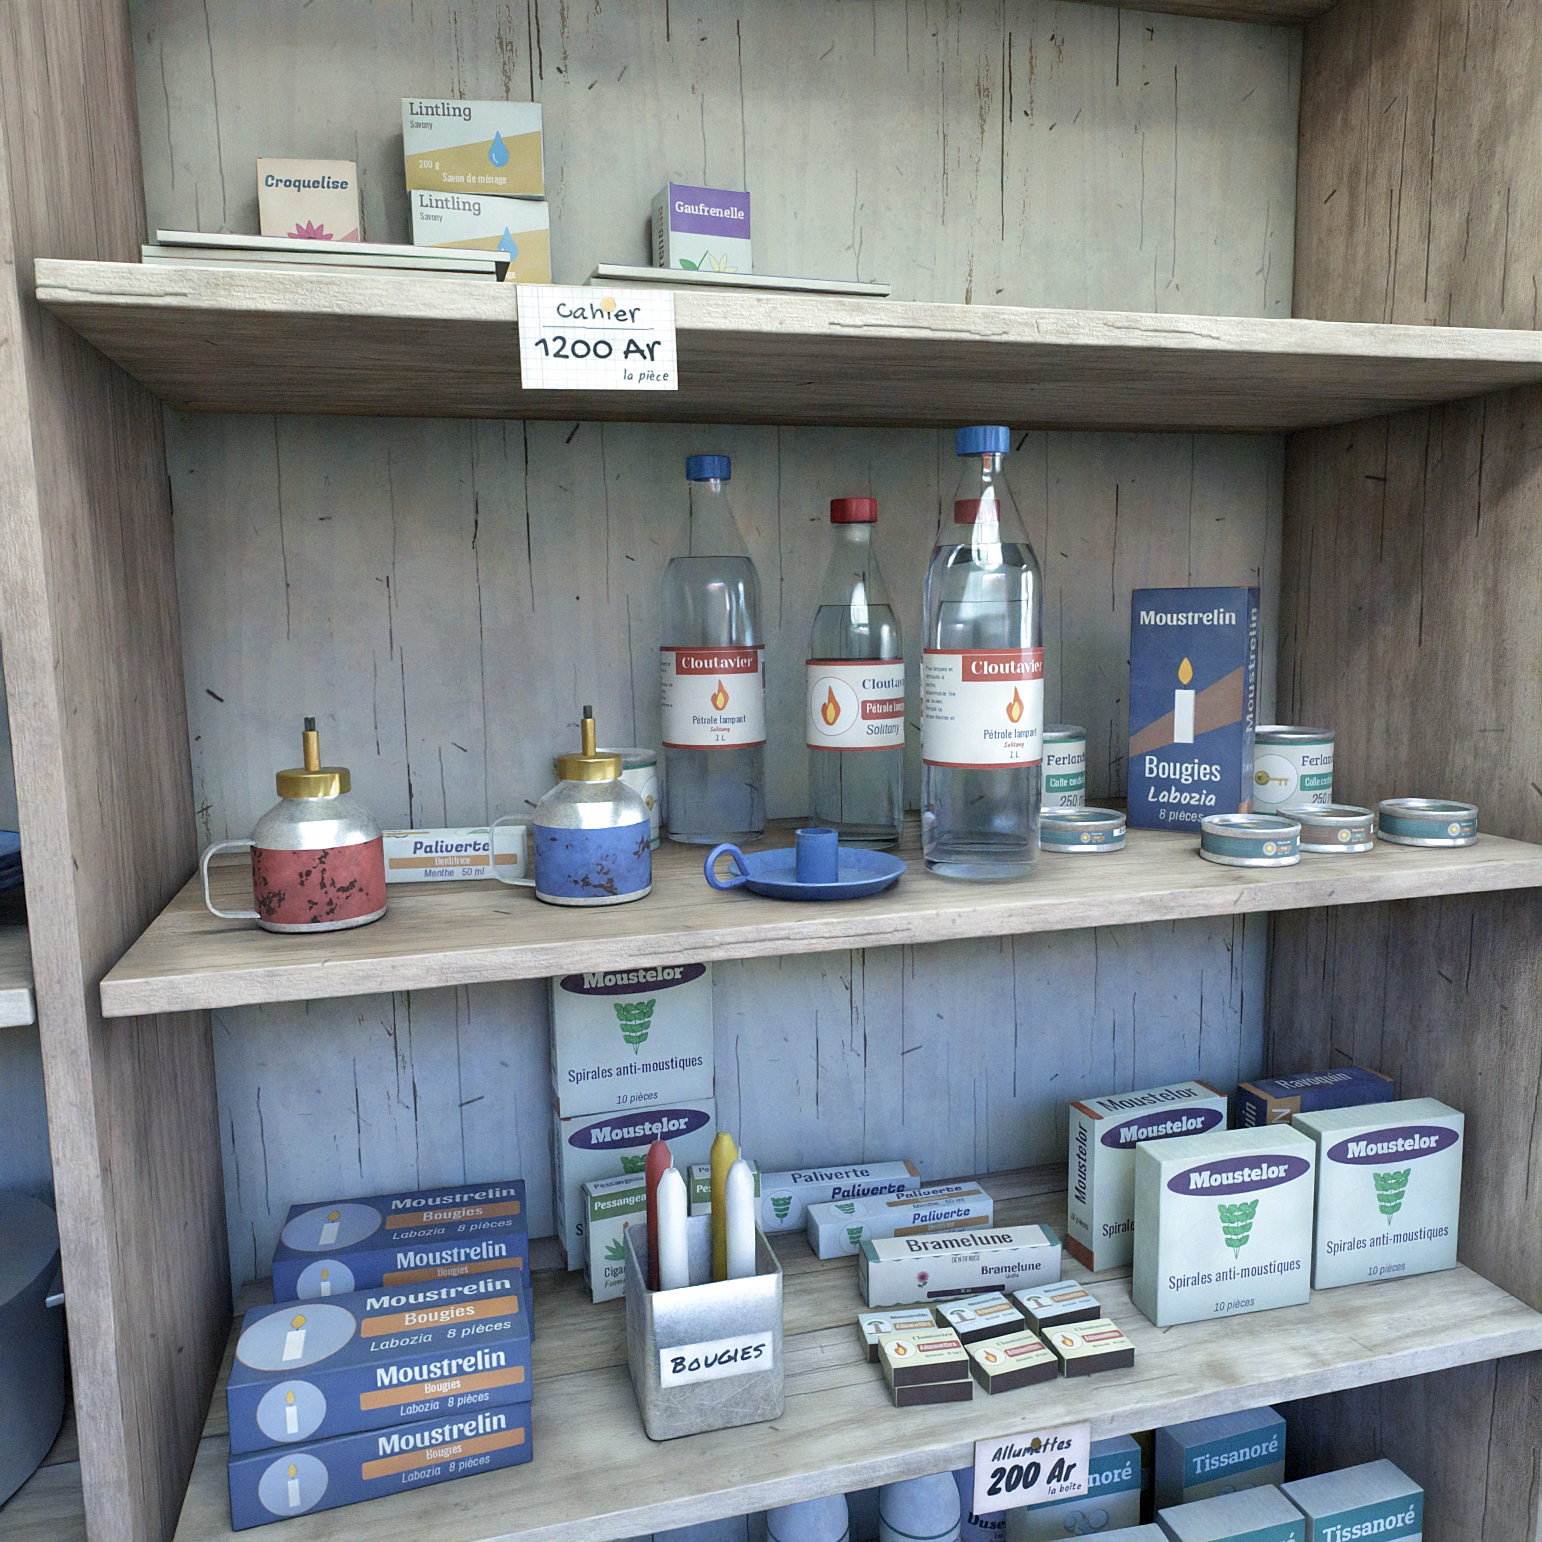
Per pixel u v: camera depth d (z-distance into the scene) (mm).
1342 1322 896
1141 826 966
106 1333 639
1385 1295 929
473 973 660
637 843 755
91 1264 633
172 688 865
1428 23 945
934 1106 1115
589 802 742
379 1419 731
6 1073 913
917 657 1058
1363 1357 855
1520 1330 885
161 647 837
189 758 912
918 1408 808
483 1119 1010
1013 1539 1056
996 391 857
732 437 993
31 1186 927
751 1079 1066
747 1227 790
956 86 1005
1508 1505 944
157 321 612
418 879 820
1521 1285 921
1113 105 1042
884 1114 1104
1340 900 799
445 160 863
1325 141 1056
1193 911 771
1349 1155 927
